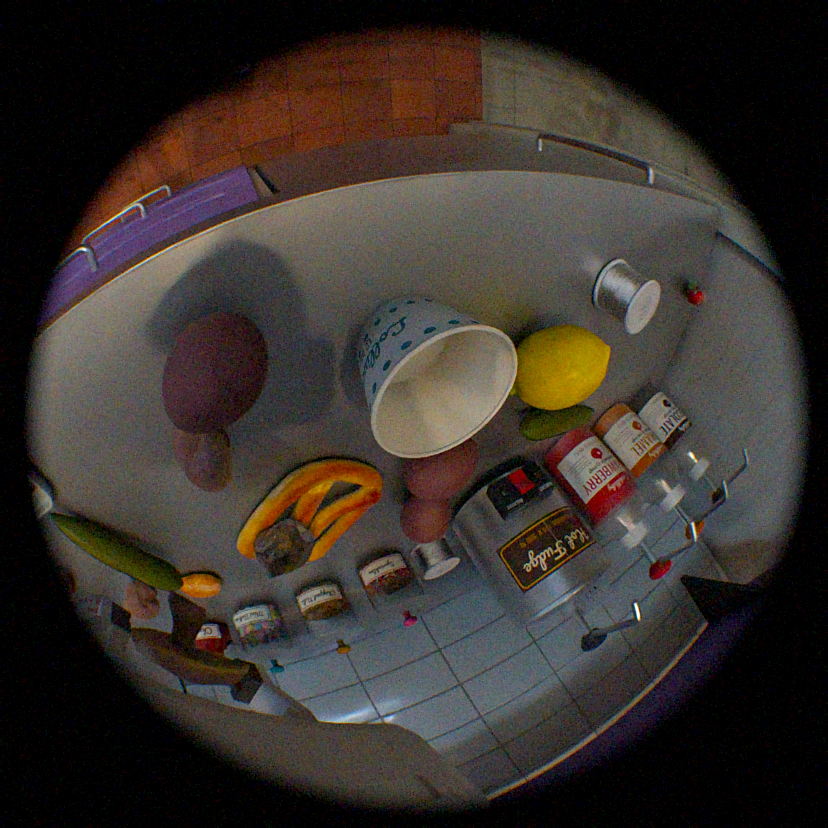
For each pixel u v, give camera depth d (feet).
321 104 2.182
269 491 1.004
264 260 0.567
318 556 1.297
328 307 0.705
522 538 1.389
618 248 0.966
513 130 2.179
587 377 0.893
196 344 0.471
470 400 0.878
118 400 0.564
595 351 0.884
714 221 1.114
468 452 1.101
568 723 1.341
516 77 2.487
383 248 0.667
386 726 0.374
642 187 0.803
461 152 1.394
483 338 0.785
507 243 0.786
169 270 0.475
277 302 0.641
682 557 1.953
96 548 0.649
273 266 0.585
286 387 0.791
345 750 0.268
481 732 1.386
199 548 1.025
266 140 2.235
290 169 1.363
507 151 1.552
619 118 3.207
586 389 0.914
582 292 1.041
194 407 0.495
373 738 0.323
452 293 0.827
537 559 1.321
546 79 2.556
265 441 0.868
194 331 0.480
